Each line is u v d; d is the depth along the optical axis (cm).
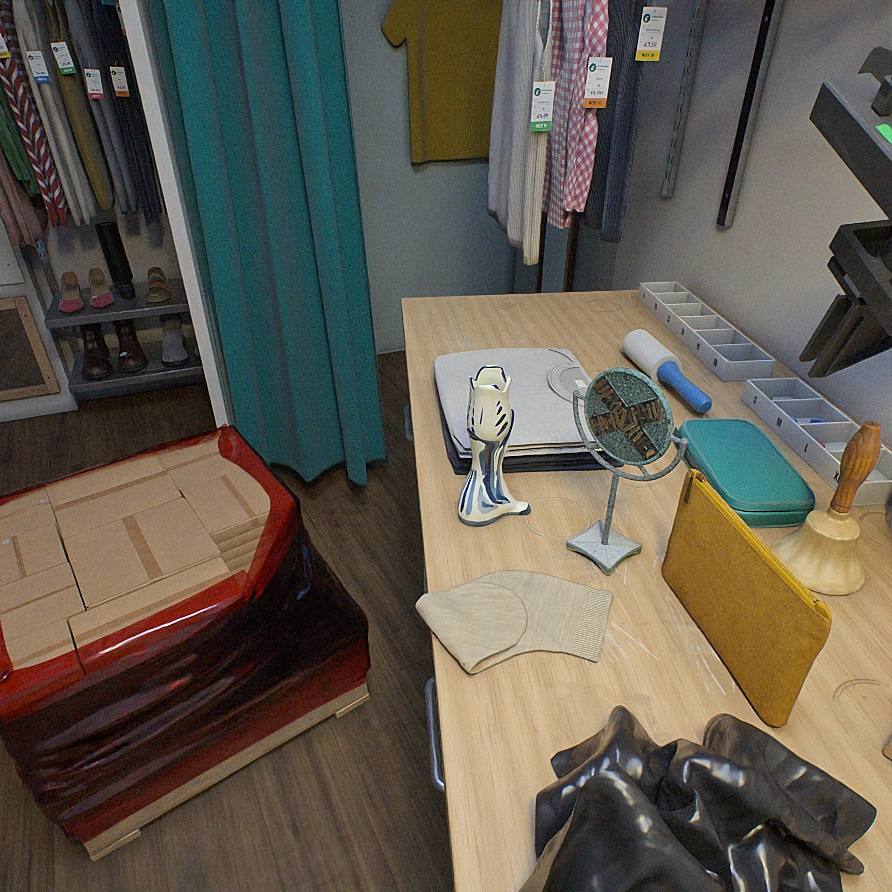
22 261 232.0
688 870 30.9
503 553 63.5
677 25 130.8
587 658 52.3
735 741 39.7
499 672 51.4
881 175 35.7
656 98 142.5
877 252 46.1
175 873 116.3
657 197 144.6
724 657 51.4
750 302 109.4
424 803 126.8
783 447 79.7
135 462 148.3
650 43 103.0
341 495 213.8
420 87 250.1
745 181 109.0
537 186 113.5
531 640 53.8
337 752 136.0
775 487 67.6
